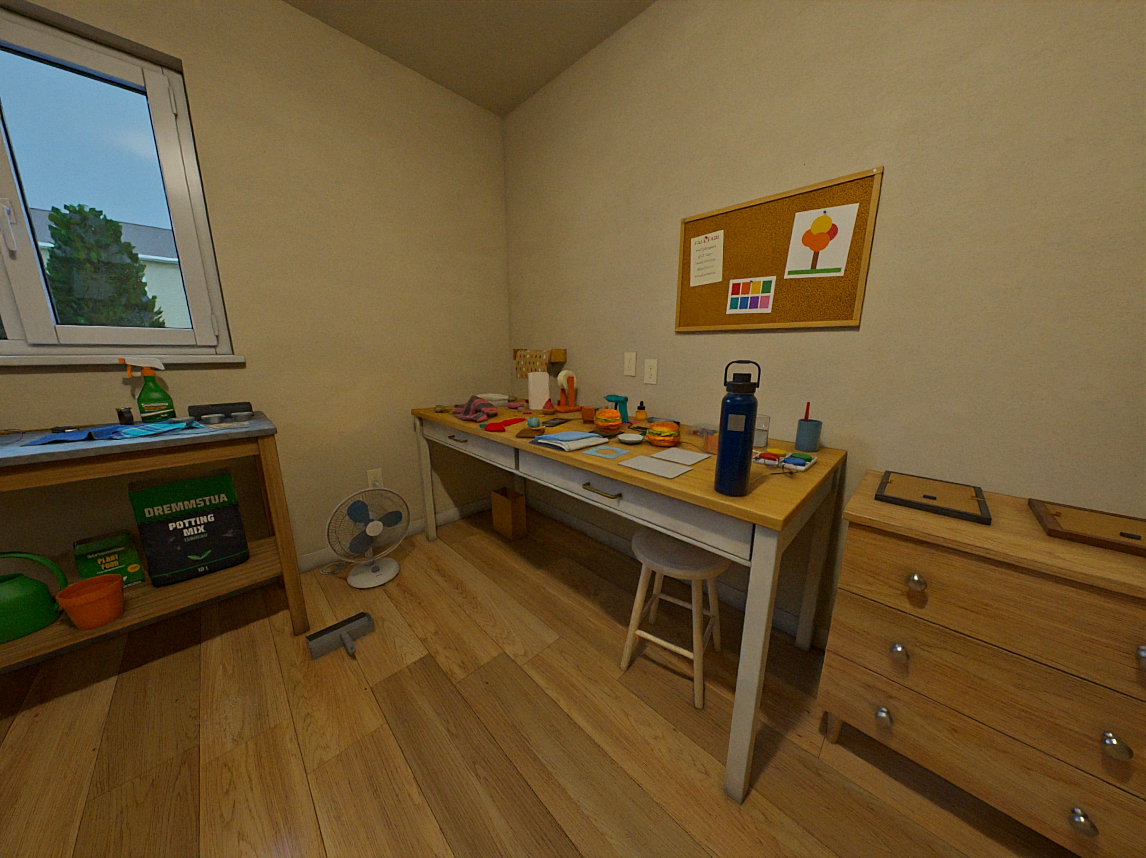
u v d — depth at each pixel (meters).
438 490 2.173
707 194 1.361
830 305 1.136
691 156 1.381
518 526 2.058
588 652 1.286
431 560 1.840
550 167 1.897
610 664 1.237
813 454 1.115
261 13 1.354
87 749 0.943
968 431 0.974
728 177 1.301
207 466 1.440
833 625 0.893
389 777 0.898
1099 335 0.805
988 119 0.870
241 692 1.115
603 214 1.706
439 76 1.781
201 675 1.170
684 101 1.369
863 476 1.153
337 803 0.843
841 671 0.895
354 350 1.749
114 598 1.048
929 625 0.763
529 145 1.981
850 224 1.072
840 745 0.982
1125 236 0.763
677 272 1.491
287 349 1.566
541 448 1.160
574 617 1.456
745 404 0.734
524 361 2.110
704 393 1.487
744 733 0.812
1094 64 0.757
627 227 1.625
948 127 0.917
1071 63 0.776
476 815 0.826
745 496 0.782
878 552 0.807
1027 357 0.883
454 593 1.591
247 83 1.357
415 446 2.033
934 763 0.789
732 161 1.284
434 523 2.024
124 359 1.184
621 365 1.763
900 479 0.998
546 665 1.230
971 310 0.937
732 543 0.785
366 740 0.983
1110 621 0.595
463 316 2.121
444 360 2.079
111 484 1.269
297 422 1.630
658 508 0.909
